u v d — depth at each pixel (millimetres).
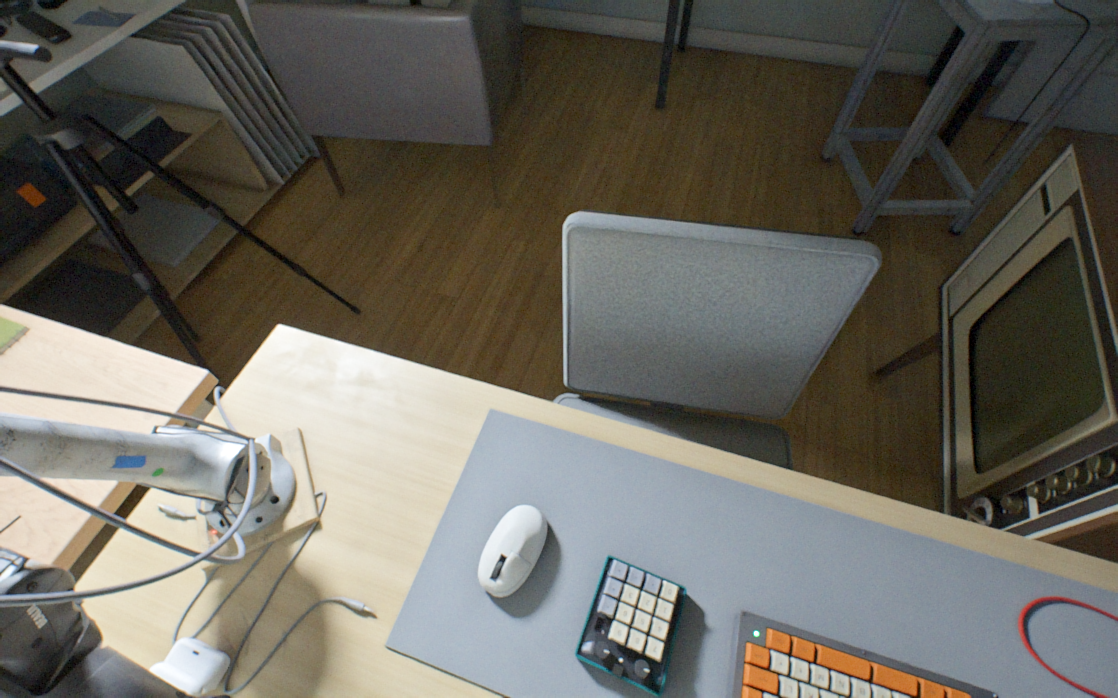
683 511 637
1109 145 903
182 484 528
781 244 685
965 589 579
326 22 1526
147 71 1728
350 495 663
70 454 407
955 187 1875
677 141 2267
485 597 588
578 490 655
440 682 546
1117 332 697
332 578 607
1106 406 697
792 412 1512
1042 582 581
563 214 2022
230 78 1748
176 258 1845
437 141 1814
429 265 1887
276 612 588
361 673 553
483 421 717
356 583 603
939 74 2409
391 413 728
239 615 588
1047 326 875
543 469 672
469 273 1859
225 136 1863
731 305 774
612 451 684
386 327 1732
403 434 709
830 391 1548
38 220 1438
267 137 1986
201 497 539
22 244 1417
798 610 572
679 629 565
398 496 661
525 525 601
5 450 364
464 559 612
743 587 587
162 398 753
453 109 1694
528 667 549
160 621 586
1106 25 1299
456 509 646
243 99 1826
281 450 688
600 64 2654
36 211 1429
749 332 813
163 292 1454
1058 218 909
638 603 561
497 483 664
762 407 961
